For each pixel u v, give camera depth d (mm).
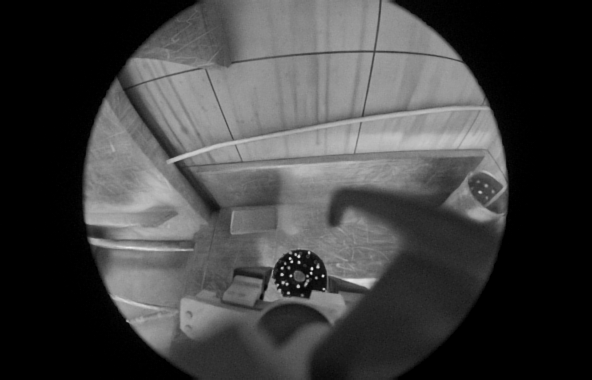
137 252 568
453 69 248
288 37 228
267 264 421
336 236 448
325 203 507
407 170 414
